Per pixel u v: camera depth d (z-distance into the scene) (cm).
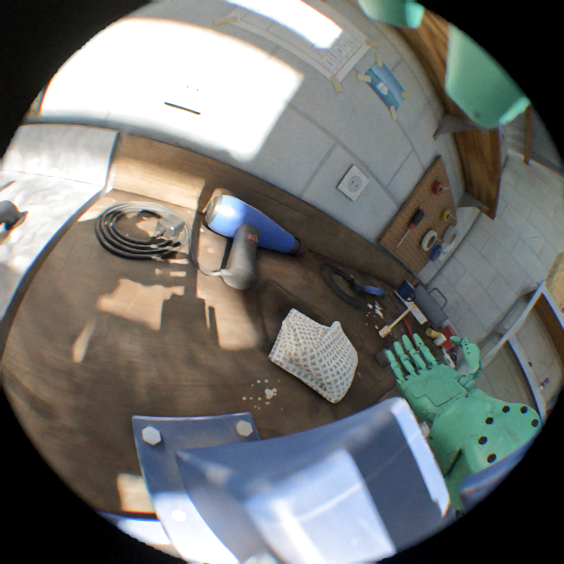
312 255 54.9
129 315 14.0
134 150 22.7
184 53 13.3
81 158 16.8
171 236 25.3
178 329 16.6
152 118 21.1
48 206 11.5
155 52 10.3
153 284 18.5
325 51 19.0
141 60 10.2
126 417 7.6
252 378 17.1
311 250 57.1
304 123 32.2
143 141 22.5
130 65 9.8
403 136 38.7
